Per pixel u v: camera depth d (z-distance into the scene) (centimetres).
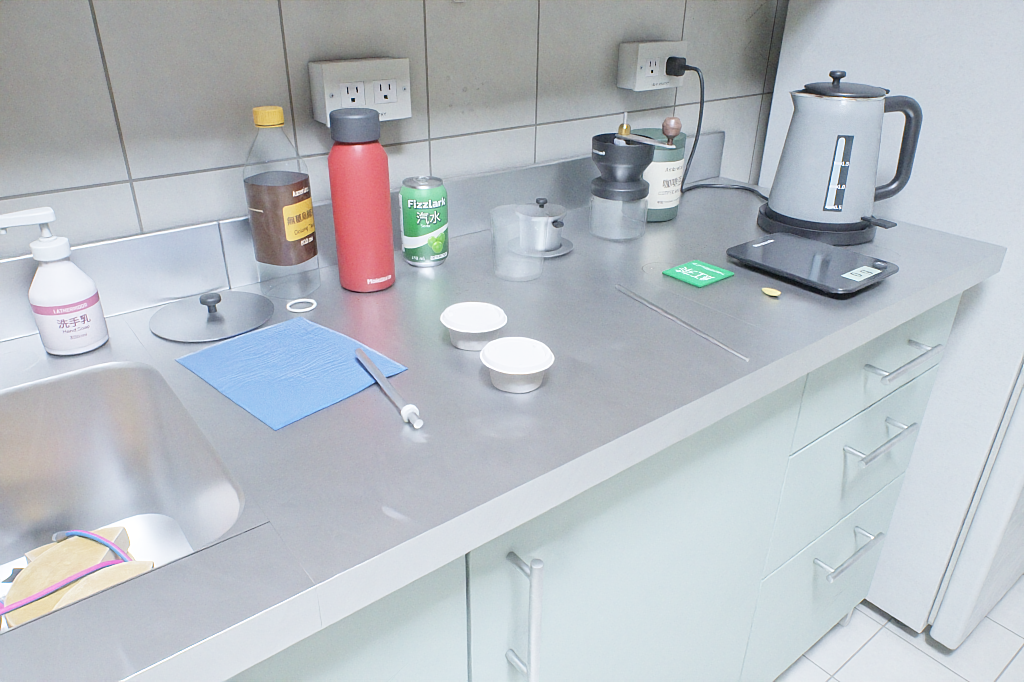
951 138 117.7
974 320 122.4
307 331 82.2
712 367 76.0
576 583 76.3
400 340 80.8
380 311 87.6
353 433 64.4
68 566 67.7
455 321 77.3
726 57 138.8
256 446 62.5
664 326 84.8
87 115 77.8
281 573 49.3
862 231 110.4
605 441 63.7
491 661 71.7
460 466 60.3
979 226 118.0
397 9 94.9
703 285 95.4
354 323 84.5
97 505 79.3
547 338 81.6
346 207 87.4
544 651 77.2
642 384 72.7
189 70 82.4
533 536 68.5
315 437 63.8
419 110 102.2
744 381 74.8
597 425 66.0
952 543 136.1
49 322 74.5
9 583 73.2
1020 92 108.7
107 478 79.0
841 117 105.1
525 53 109.9
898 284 97.2
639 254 106.5
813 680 140.7
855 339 88.3
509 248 106.5
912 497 139.8
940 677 141.6
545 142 118.6
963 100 114.9
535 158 118.5
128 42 77.7
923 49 117.5
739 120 148.3
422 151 104.9
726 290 94.7
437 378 73.3
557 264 102.5
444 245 100.2
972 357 124.3
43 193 77.9
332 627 56.4
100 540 70.0
